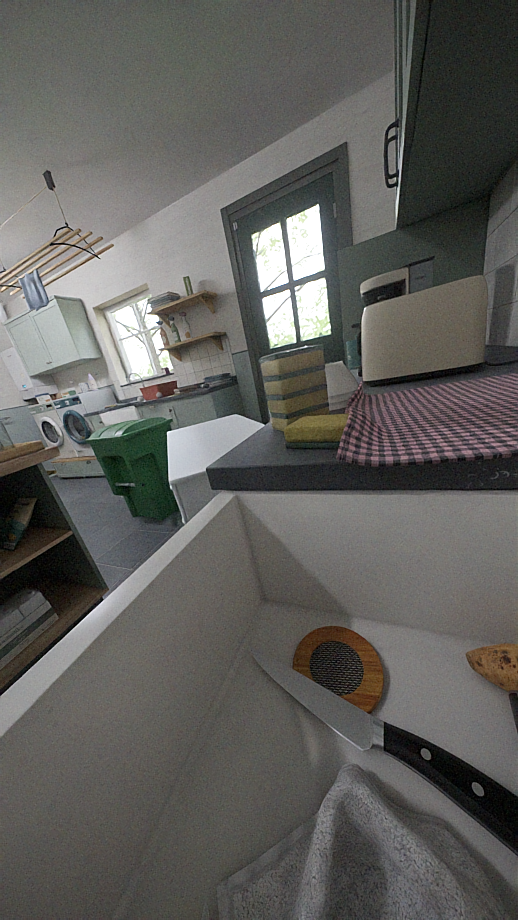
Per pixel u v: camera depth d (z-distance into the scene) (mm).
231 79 1669
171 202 2667
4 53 1324
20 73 1415
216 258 2743
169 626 247
